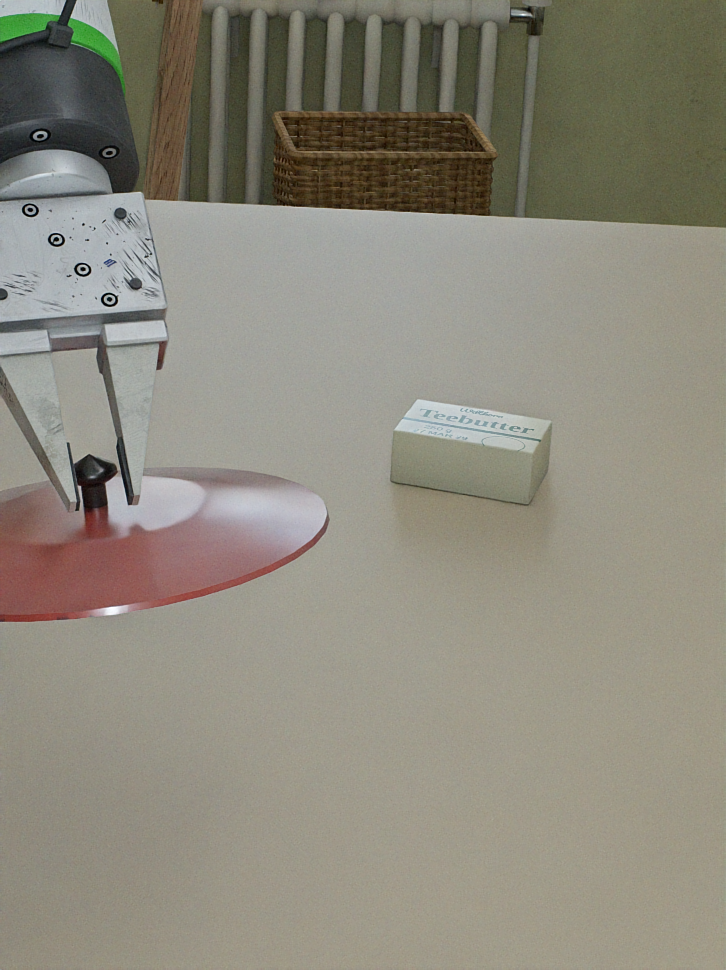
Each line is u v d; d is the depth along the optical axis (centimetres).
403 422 156.6
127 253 109.1
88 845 114.4
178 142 270.7
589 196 371.5
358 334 183.2
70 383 170.5
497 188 371.1
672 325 189.0
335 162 319.2
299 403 169.2
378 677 131.8
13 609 97.4
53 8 111.5
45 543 102.1
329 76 351.0
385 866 114.1
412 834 116.9
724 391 175.9
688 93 364.1
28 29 110.3
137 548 101.0
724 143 367.5
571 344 183.6
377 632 136.8
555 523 152.3
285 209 212.6
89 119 109.1
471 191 324.3
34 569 100.1
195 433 163.1
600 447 164.5
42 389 105.1
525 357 180.4
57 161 108.9
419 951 107.7
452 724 127.3
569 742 126.2
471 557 146.9
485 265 200.7
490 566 145.8
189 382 171.9
